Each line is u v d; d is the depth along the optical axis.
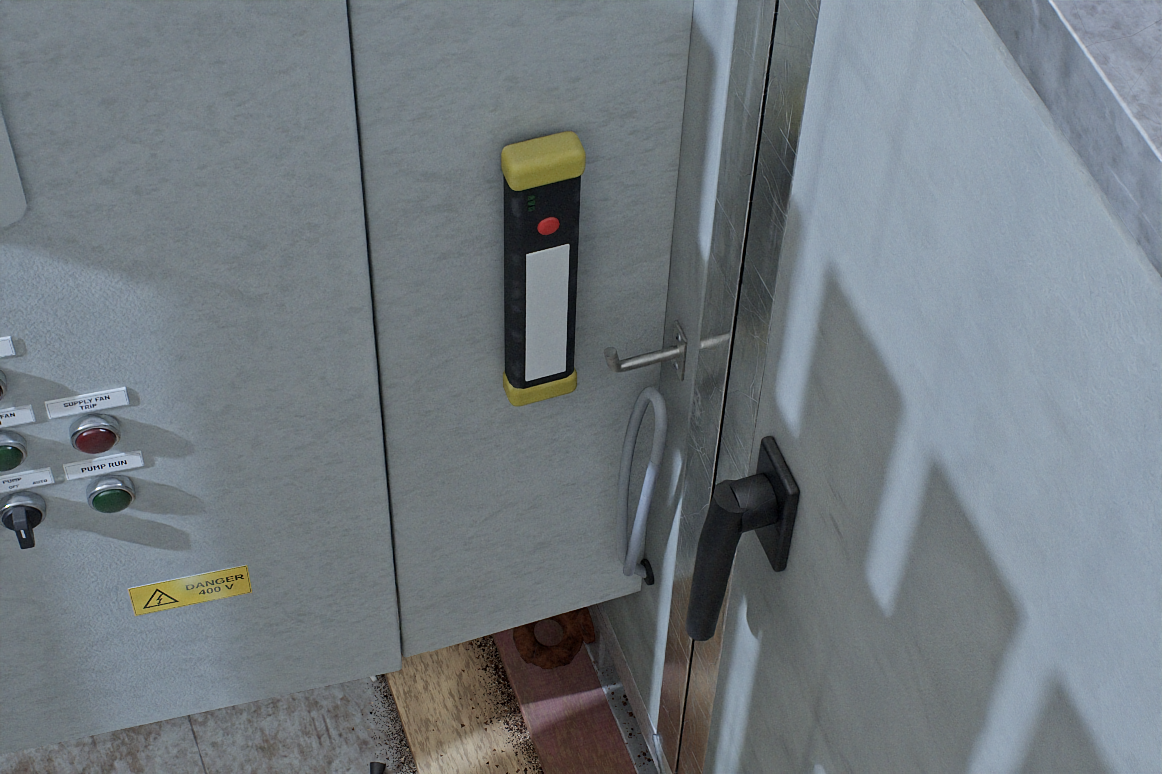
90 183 1.085
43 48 1.008
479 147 1.161
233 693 1.516
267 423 1.279
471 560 1.486
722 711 1.452
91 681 1.456
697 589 1.242
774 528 1.200
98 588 1.371
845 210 0.991
